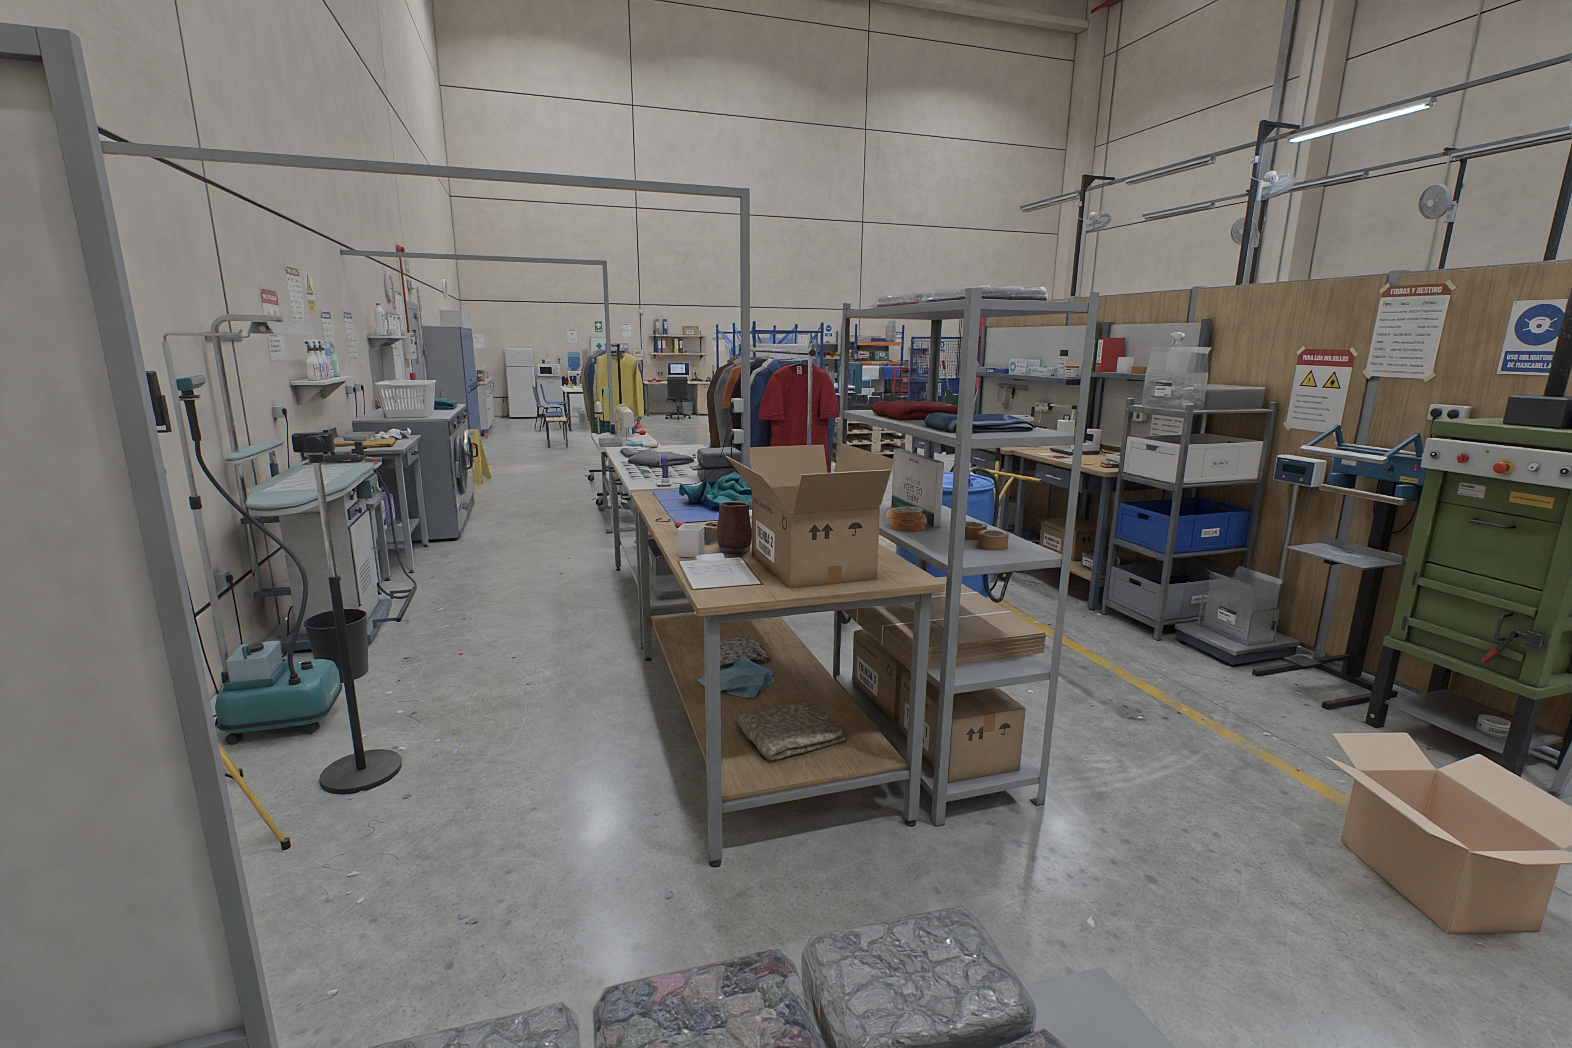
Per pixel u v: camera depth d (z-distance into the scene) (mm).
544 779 2845
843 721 2820
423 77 12171
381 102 8483
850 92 16762
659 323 16670
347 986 1930
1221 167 15084
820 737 2620
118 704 1342
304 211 5350
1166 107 16283
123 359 1203
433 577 5233
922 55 17059
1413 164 11803
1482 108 10904
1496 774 2368
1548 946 2097
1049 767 2959
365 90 7675
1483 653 2915
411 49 11062
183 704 1347
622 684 3636
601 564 5574
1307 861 2434
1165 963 2027
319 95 5947
